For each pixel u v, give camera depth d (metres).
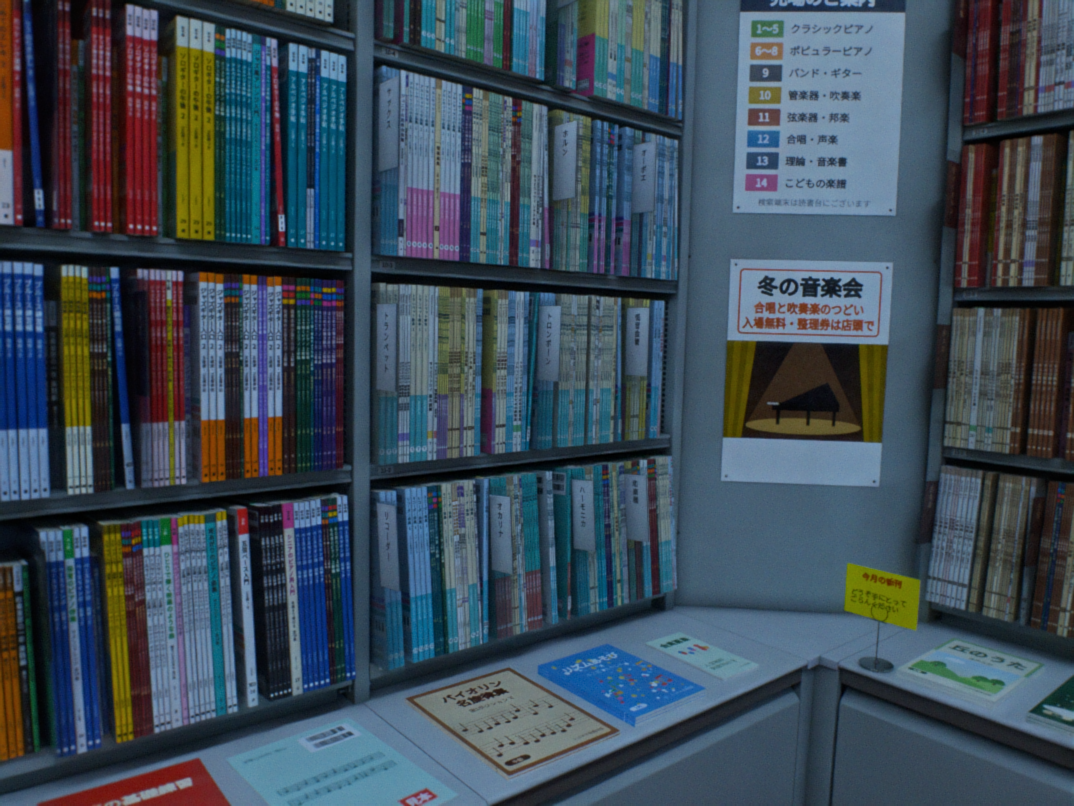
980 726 1.393
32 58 0.977
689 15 1.752
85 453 1.061
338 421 1.291
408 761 1.185
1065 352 1.599
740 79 1.791
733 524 1.885
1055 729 1.309
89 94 1.034
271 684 1.220
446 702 1.371
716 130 1.809
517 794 1.130
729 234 1.827
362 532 1.349
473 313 1.437
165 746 1.200
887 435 1.832
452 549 1.436
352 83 1.283
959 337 1.728
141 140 1.067
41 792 1.073
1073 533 1.558
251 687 1.202
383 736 1.264
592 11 1.569
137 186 1.068
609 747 1.249
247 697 1.200
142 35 1.055
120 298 1.070
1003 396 1.662
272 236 1.221
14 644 1.044
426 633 1.400
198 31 1.097
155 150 1.079
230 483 1.210
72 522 1.113
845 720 1.598
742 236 1.824
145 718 1.103
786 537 1.876
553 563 1.588
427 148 1.349
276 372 1.214
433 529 1.411
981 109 1.669
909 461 1.833
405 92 1.311
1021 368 1.632
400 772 1.155
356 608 1.354
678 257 1.803
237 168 1.152
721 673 1.519
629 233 1.670
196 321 1.150
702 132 1.812
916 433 1.825
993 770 1.378
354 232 1.296
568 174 1.496
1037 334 1.606
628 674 1.479
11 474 1.004
